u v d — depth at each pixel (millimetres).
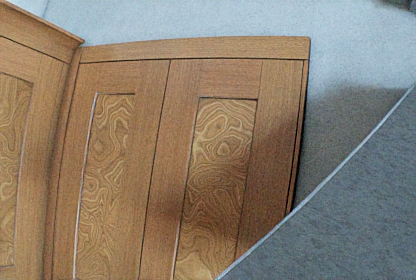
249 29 912
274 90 840
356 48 783
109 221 1012
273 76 846
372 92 755
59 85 1144
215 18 962
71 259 1057
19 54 953
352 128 767
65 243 1076
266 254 300
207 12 976
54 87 1120
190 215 900
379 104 745
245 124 869
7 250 968
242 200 846
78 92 1132
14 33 912
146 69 1015
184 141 927
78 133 1105
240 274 293
